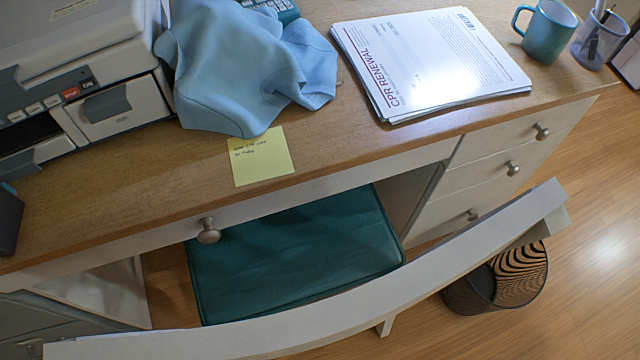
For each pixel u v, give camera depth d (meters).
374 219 0.735
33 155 0.408
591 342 0.995
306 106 0.490
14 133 0.418
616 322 1.021
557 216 0.254
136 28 0.348
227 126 0.473
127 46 0.362
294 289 0.666
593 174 1.327
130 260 1.062
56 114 0.391
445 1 0.645
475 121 0.497
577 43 0.606
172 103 0.465
